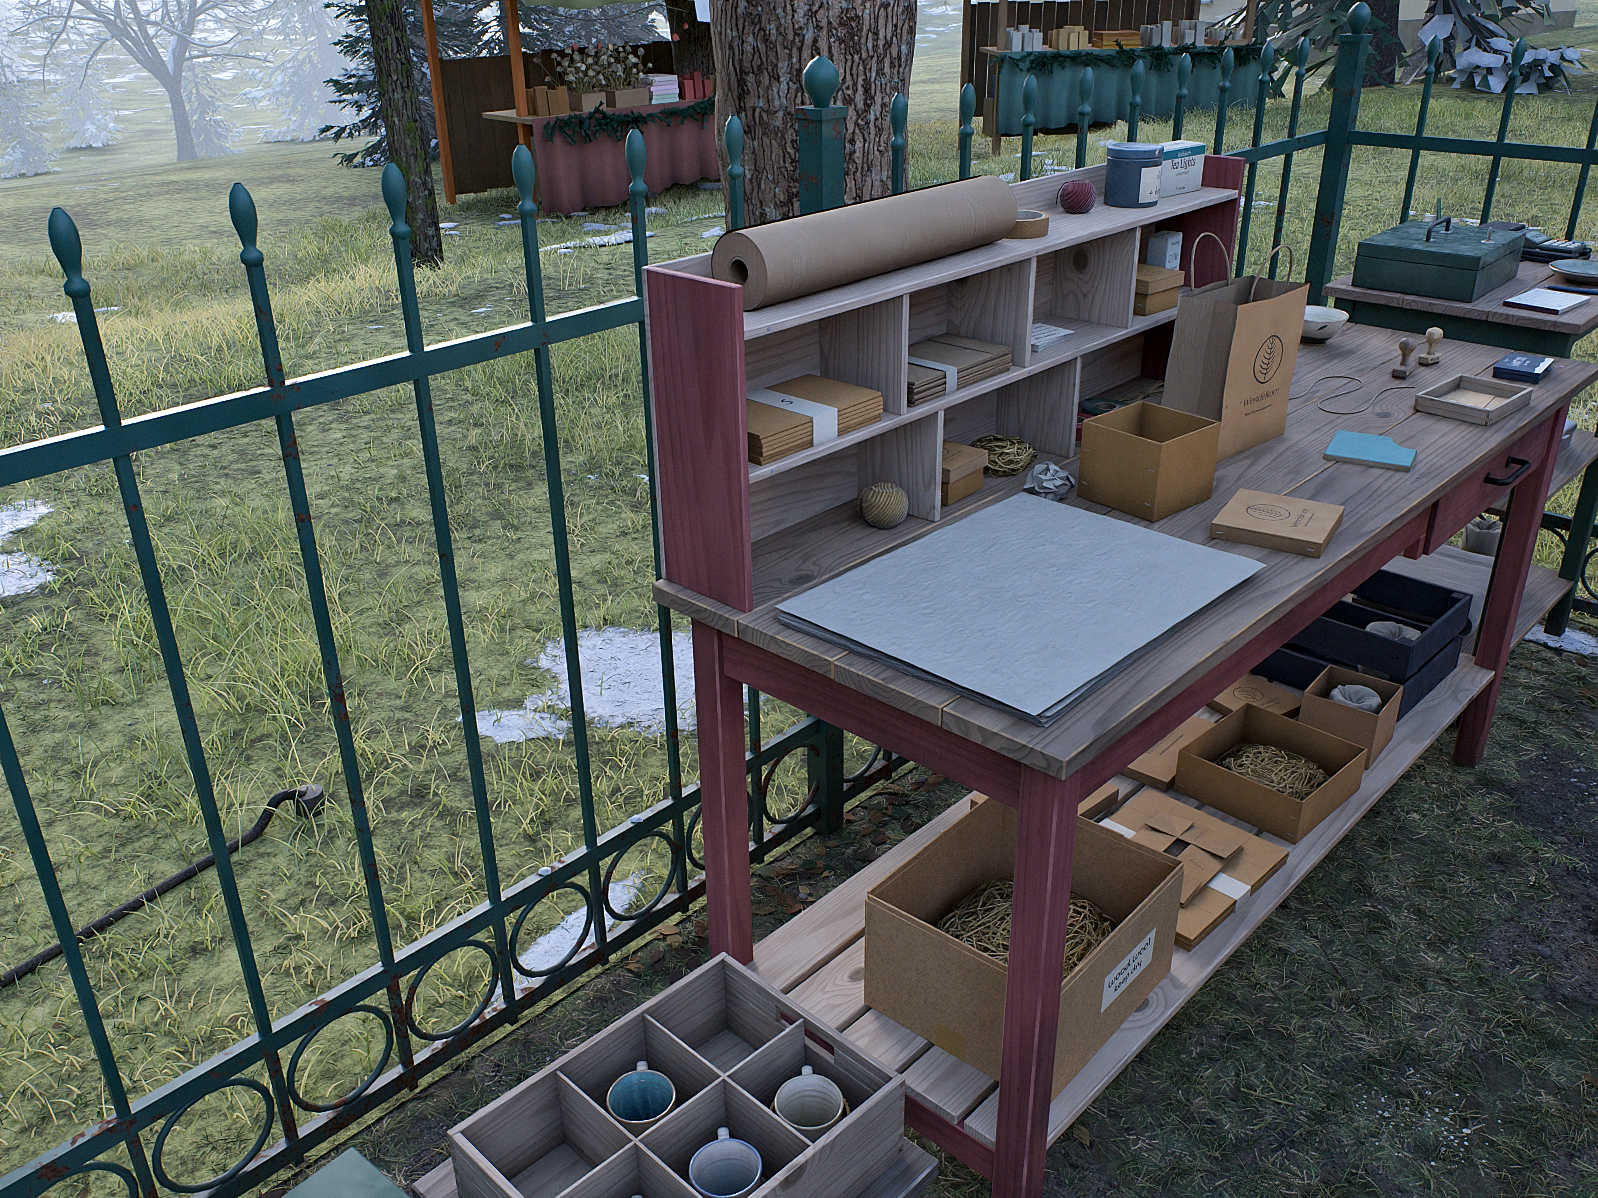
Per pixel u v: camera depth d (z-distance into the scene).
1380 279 2.785
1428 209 8.320
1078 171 2.143
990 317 1.947
